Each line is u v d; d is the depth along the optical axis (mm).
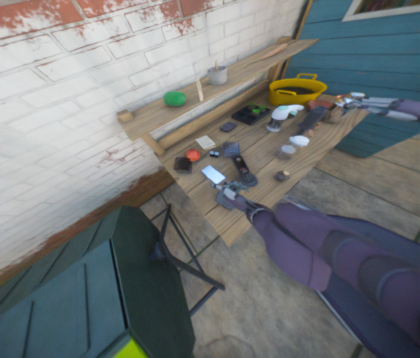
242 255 882
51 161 560
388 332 500
